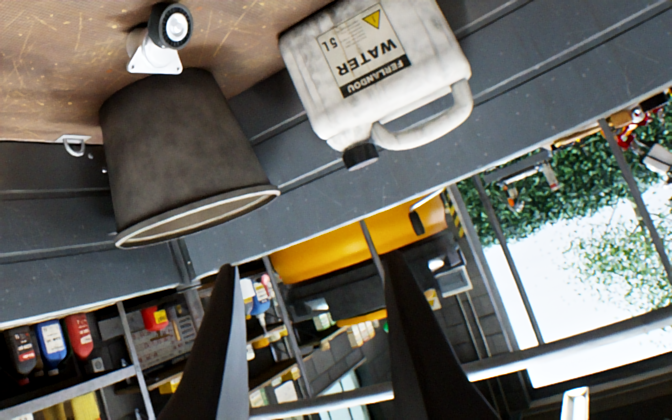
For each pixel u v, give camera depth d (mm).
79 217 1090
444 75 749
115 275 1084
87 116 1051
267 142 1107
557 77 750
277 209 1080
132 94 951
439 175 871
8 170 1025
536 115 770
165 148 890
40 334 2392
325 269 2605
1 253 933
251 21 862
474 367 794
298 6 855
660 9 649
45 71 836
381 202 938
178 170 869
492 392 4799
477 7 843
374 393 902
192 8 776
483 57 833
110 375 2414
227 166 870
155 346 3239
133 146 922
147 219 863
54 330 2427
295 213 1052
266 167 1105
